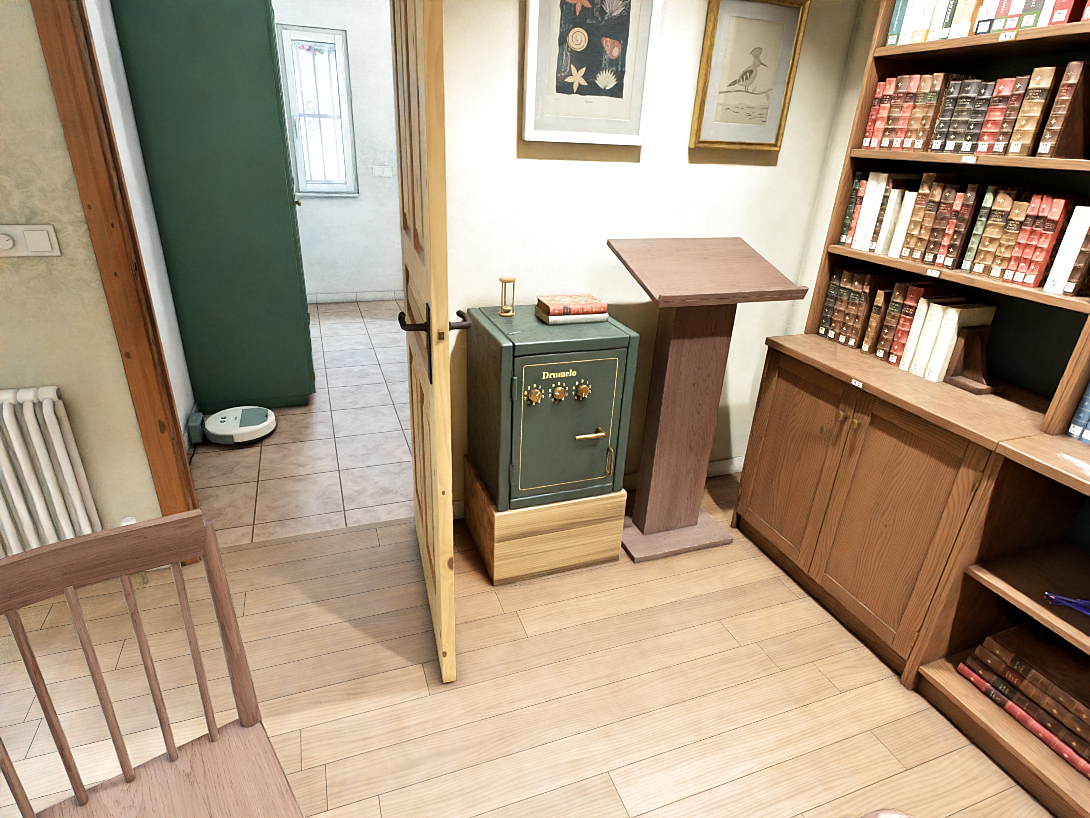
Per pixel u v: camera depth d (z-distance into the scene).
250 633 1.871
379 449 2.974
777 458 2.203
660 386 2.131
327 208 5.085
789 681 1.793
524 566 2.120
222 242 2.929
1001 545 1.621
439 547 1.527
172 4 2.516
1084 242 1.415
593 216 2.154
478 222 2.023
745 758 1.562
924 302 1.801
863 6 2.166
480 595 2.068
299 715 1.619
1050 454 1.395
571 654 1.850
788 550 2.192
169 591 2.021
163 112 2.650
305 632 1.884
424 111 1.132
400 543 2.308
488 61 1.838
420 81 1.154
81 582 0.889
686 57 2.039
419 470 1.991
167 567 2.127
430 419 1.480
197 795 0.968
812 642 1.938
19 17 1.451
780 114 2.209
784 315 2.641
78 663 1.741
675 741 1.597
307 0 4.475
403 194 1.797
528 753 1.548
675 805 1.443
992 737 1.587
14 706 1.606
